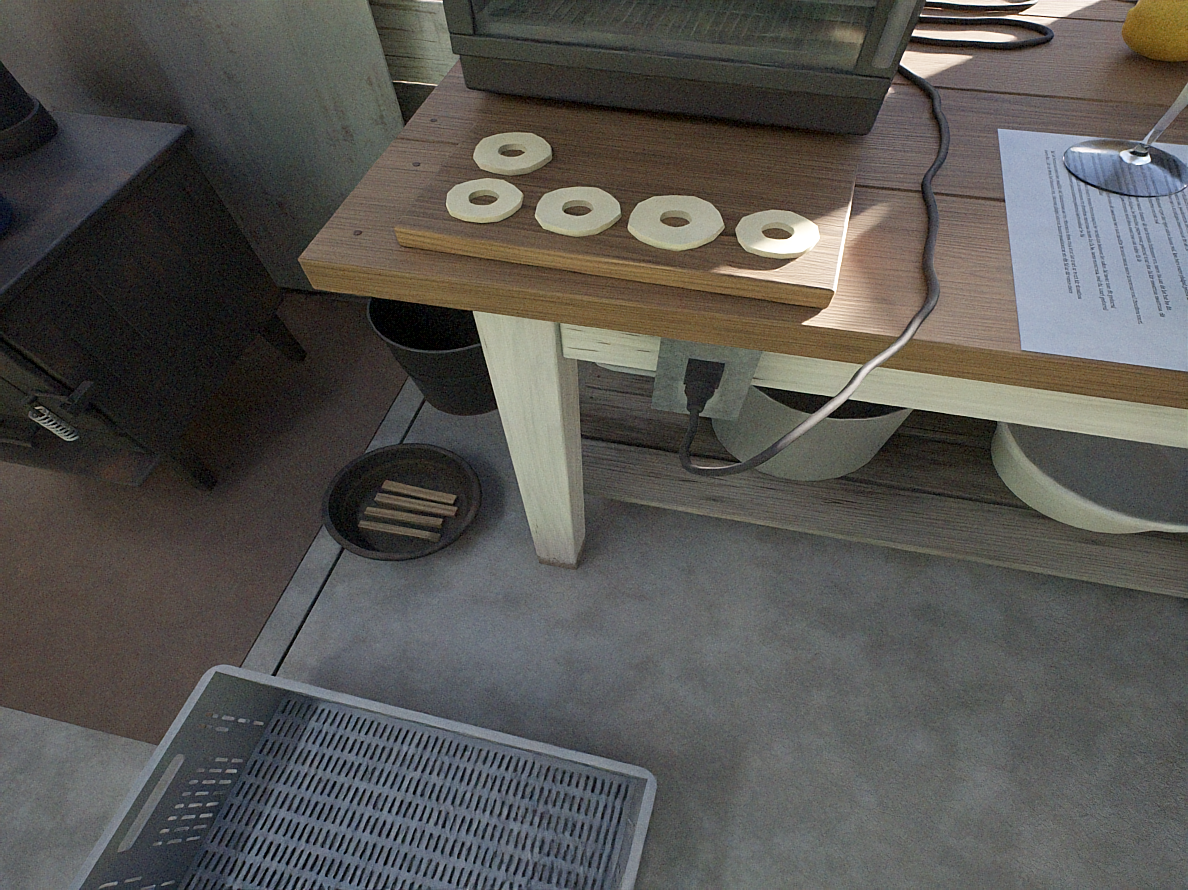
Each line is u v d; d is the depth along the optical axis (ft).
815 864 3.149
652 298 1.493
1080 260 1.532
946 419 3.776
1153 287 1.476
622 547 4.120
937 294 1.450
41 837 3.284
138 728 3.557
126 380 3.407
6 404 3.351
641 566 4.044
